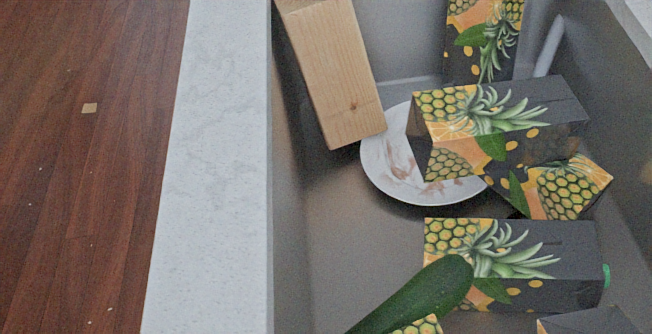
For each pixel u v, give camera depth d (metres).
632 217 0.794
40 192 1.726
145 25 2.271
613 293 0.742
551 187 0.751
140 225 1.642
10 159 1.815
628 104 0.771
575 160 0.786
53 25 2.280
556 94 0.757
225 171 0.563
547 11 0.969
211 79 0.653
